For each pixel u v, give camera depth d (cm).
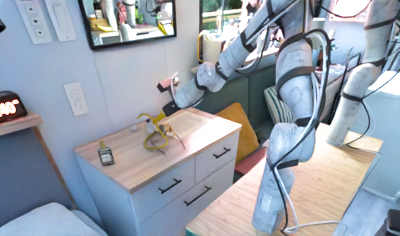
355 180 96.9
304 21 57.8
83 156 99.6
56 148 99.2
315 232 76.3
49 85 87.0
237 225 78.1
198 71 83.3
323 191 91.5
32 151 87.9
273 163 58.4
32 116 76.6
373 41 93.0
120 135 113.5
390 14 85.9
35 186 94.7
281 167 57.9
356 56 214.0
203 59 131.1
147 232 106.4
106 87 102.9
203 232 75.7
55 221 86.0
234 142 127.5
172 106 95.8
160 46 113.1
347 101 104.2
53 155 99.7
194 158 106.6
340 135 113.5
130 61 105.5
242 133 160.5
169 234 122.0
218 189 140.1
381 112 182.8
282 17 64.5
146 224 103.0
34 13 75.0
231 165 138.0
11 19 72.5
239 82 163.2
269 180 62.7
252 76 172.3
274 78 194.6
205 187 126.2
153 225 107.4
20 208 94.4
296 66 56.9
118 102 110.4
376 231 181.3
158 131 116.9
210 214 81.6
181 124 122.8
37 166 91.7
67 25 82.4
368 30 91.4
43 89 86.2
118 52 99.8
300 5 62.0
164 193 102.2
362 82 97.1
